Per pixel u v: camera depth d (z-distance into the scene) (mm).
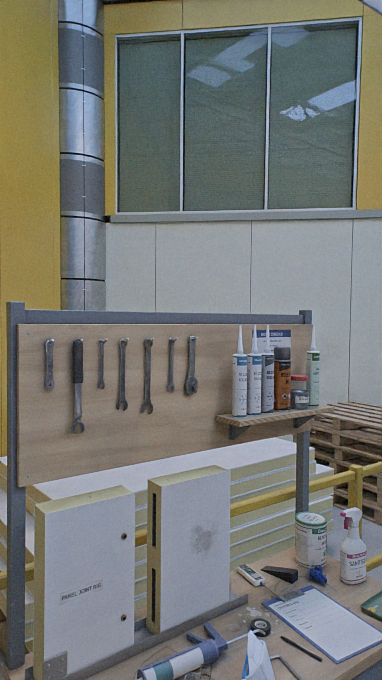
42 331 1346
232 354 1764
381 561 2567
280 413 1772
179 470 3138
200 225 6125
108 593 1358
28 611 2394
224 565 1610
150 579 1510
